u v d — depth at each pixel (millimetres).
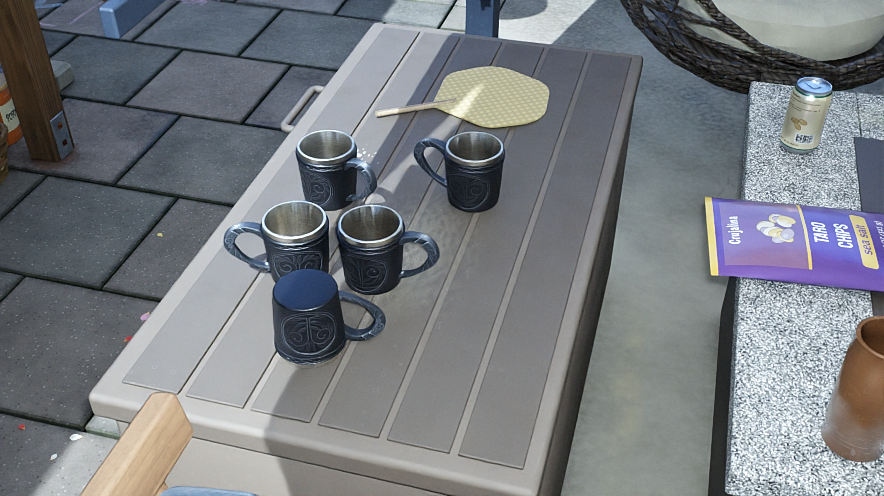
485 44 2046
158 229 2510
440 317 1370
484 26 2638
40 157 2759
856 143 1709
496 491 1149
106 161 2763
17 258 2416
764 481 1140
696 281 2347
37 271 2376
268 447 1220
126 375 1281
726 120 2945
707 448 1939
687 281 2347
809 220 1458
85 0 3624
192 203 2602
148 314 2249
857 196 1589
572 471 1892
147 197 2624
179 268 2385
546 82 1915
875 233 1447
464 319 1367
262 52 3300
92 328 2215
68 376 2096
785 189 1605
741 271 1392
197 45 3339
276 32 3422
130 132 2887
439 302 1403
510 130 1781
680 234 2495
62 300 2291
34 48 2575
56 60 3245
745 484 1152
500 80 1911
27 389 2066
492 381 1272
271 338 1336
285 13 3545
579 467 1900
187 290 1424
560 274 1446
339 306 1275
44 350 2159
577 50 2035
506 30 3436
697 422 1992
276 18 3512
